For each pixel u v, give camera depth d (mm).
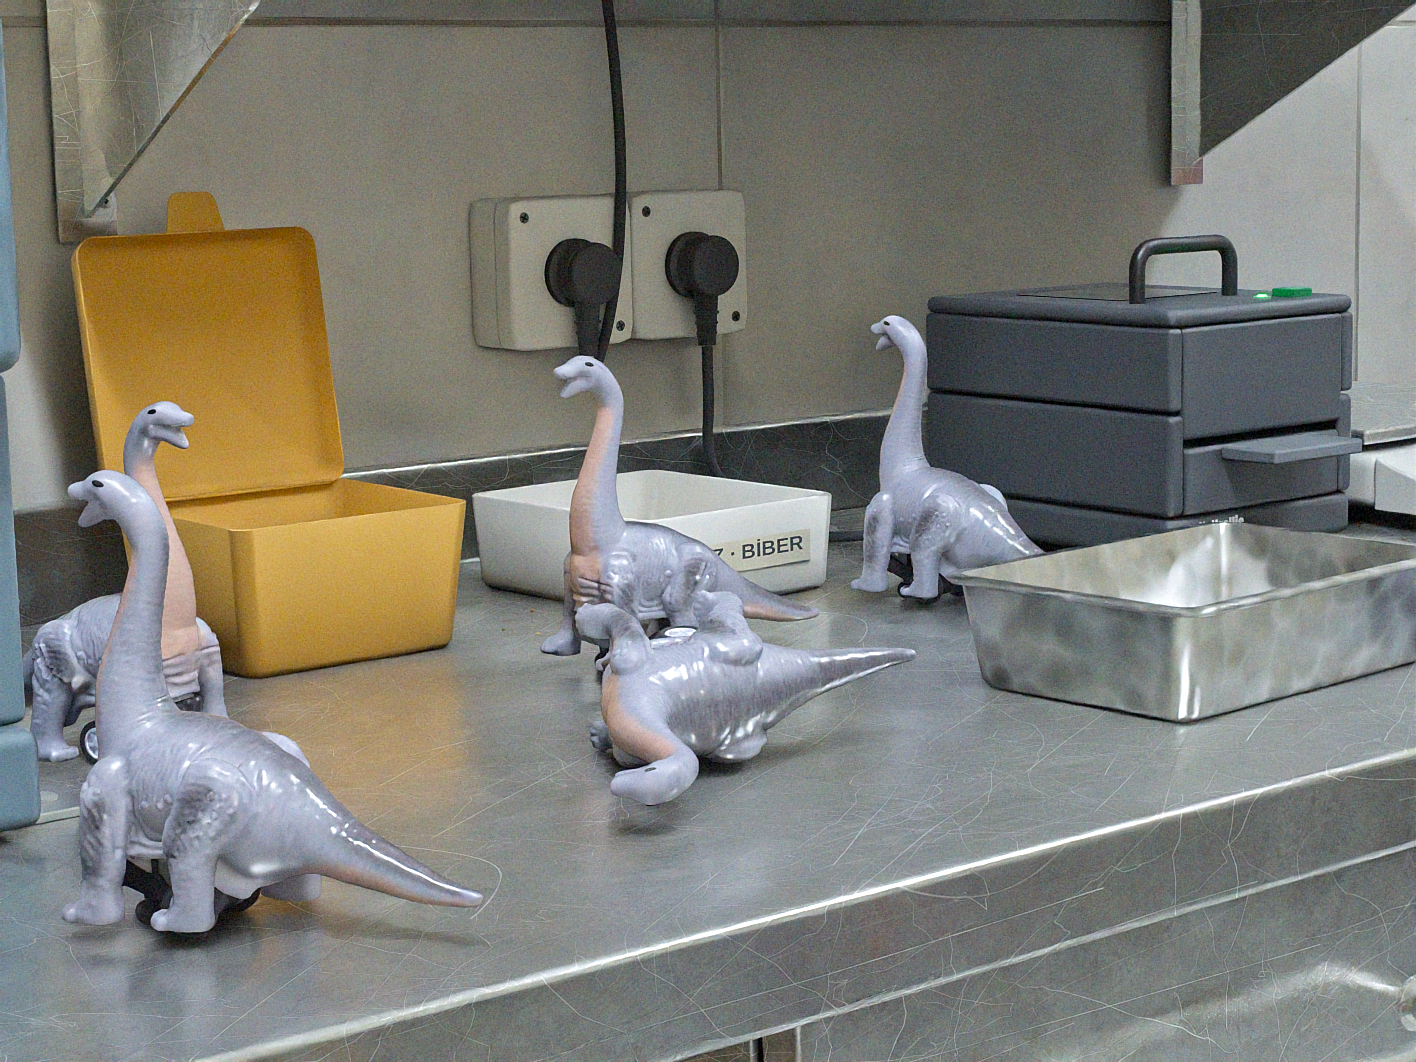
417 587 1274
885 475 1385
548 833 960
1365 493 1590
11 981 808
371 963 817
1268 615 1122
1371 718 1108
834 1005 878
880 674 1214
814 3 1681
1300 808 1014
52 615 1381
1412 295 2075
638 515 1528
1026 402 1519
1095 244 1856
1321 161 1992
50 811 990
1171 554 1274
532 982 802
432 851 940
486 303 1533
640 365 1627
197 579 1248
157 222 1422
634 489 1526
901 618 1344
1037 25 1802
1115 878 954
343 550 1244
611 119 1595
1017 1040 973
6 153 924
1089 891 947
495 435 1568
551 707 1161
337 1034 762
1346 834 1032
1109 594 1244
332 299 1492
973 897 912
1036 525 1521
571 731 1116
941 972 906
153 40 1303
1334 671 1165
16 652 964
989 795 999
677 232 1580
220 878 838
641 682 1019
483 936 842
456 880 904
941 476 1370
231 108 1442
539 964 813
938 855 921
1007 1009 968
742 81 1652
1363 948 1092
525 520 1417
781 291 1688
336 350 1497
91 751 1076
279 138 1461
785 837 948
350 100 1486
